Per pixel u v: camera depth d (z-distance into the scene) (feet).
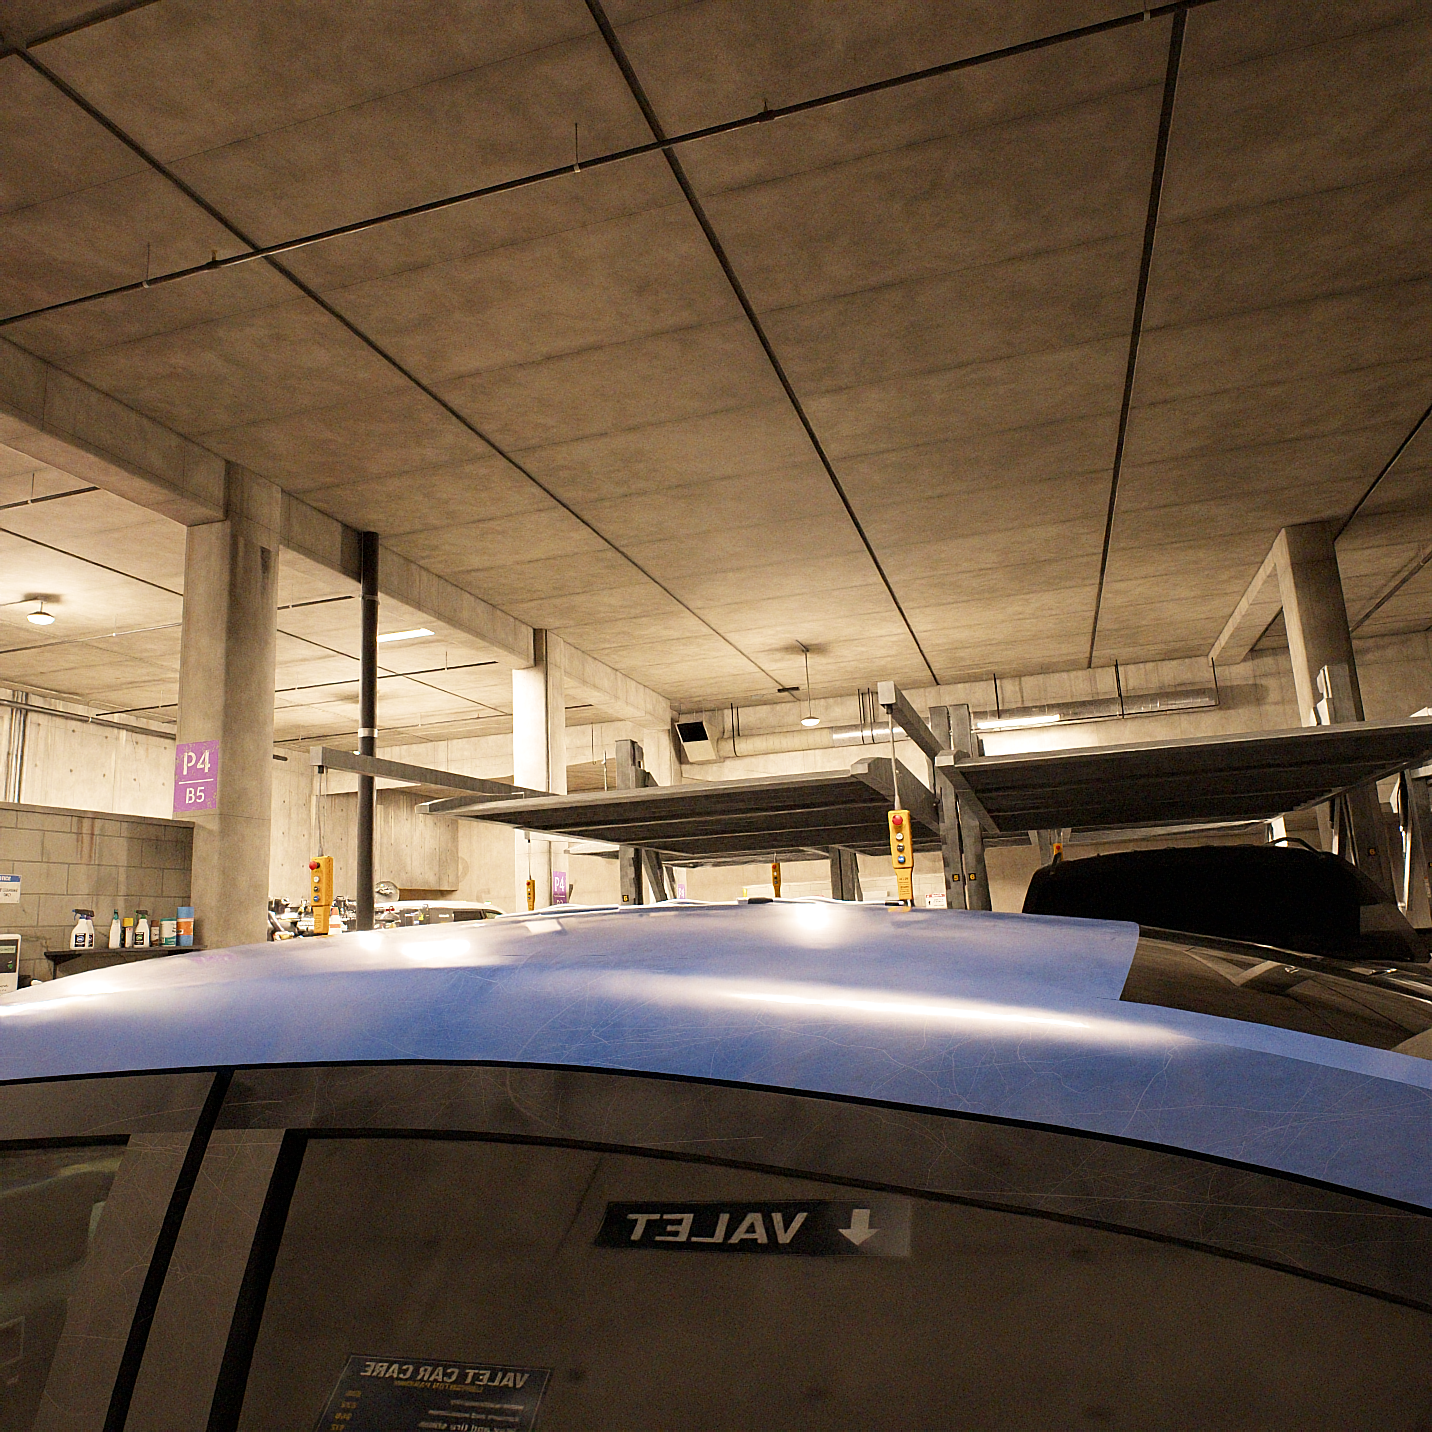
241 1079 2.736
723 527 35.401
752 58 16.342
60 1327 5.429
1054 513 35.608
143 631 43.290
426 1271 7.343
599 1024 2.564
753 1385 6.022
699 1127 2.313
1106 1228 2.029
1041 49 16.446
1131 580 43.311
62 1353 2.444
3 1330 5.131
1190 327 24.594
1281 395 28.123
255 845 28.076
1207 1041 2.136
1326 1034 5.883
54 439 23.651
